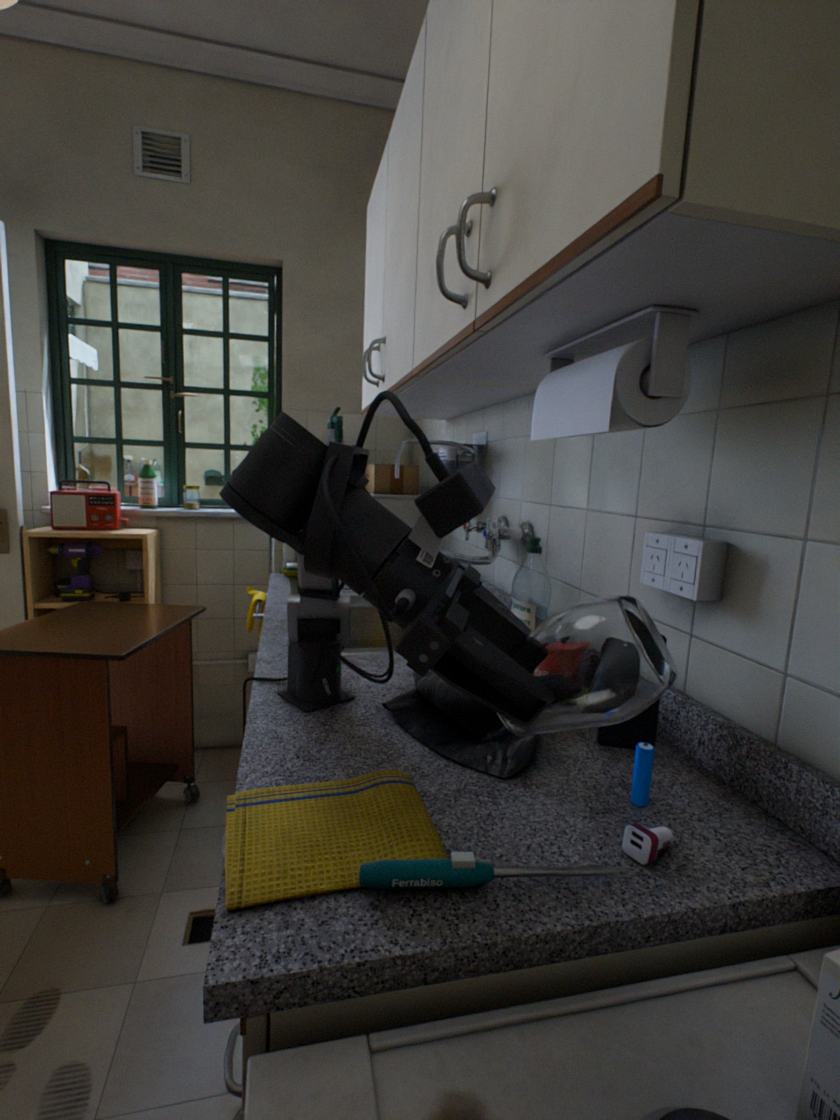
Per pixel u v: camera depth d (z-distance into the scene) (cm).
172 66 208.1
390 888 47.4
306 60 212.2
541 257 55.6
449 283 87.4
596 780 67.3
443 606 41.2
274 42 204.2
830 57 39.2
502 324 71.2
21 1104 109.5
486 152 71.3
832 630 57.1
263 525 35.7
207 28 199.0
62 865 158.1
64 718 151.4
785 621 62.5
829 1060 33.5
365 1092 35.9
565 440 112.3
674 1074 38.4
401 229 125.0
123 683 205.4
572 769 69.6
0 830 156.8
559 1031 41.0
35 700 150.8
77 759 153.1
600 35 45.3
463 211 67.7
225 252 222.5
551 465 118.2
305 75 215.8
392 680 97.0
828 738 57.5
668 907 47.5
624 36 42.0
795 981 46.1
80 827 156.2
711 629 73.4
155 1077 115.3
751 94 38.3
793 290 54.7
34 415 216.5
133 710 206.9
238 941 42.3
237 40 204.0
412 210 114.0
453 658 34.5
